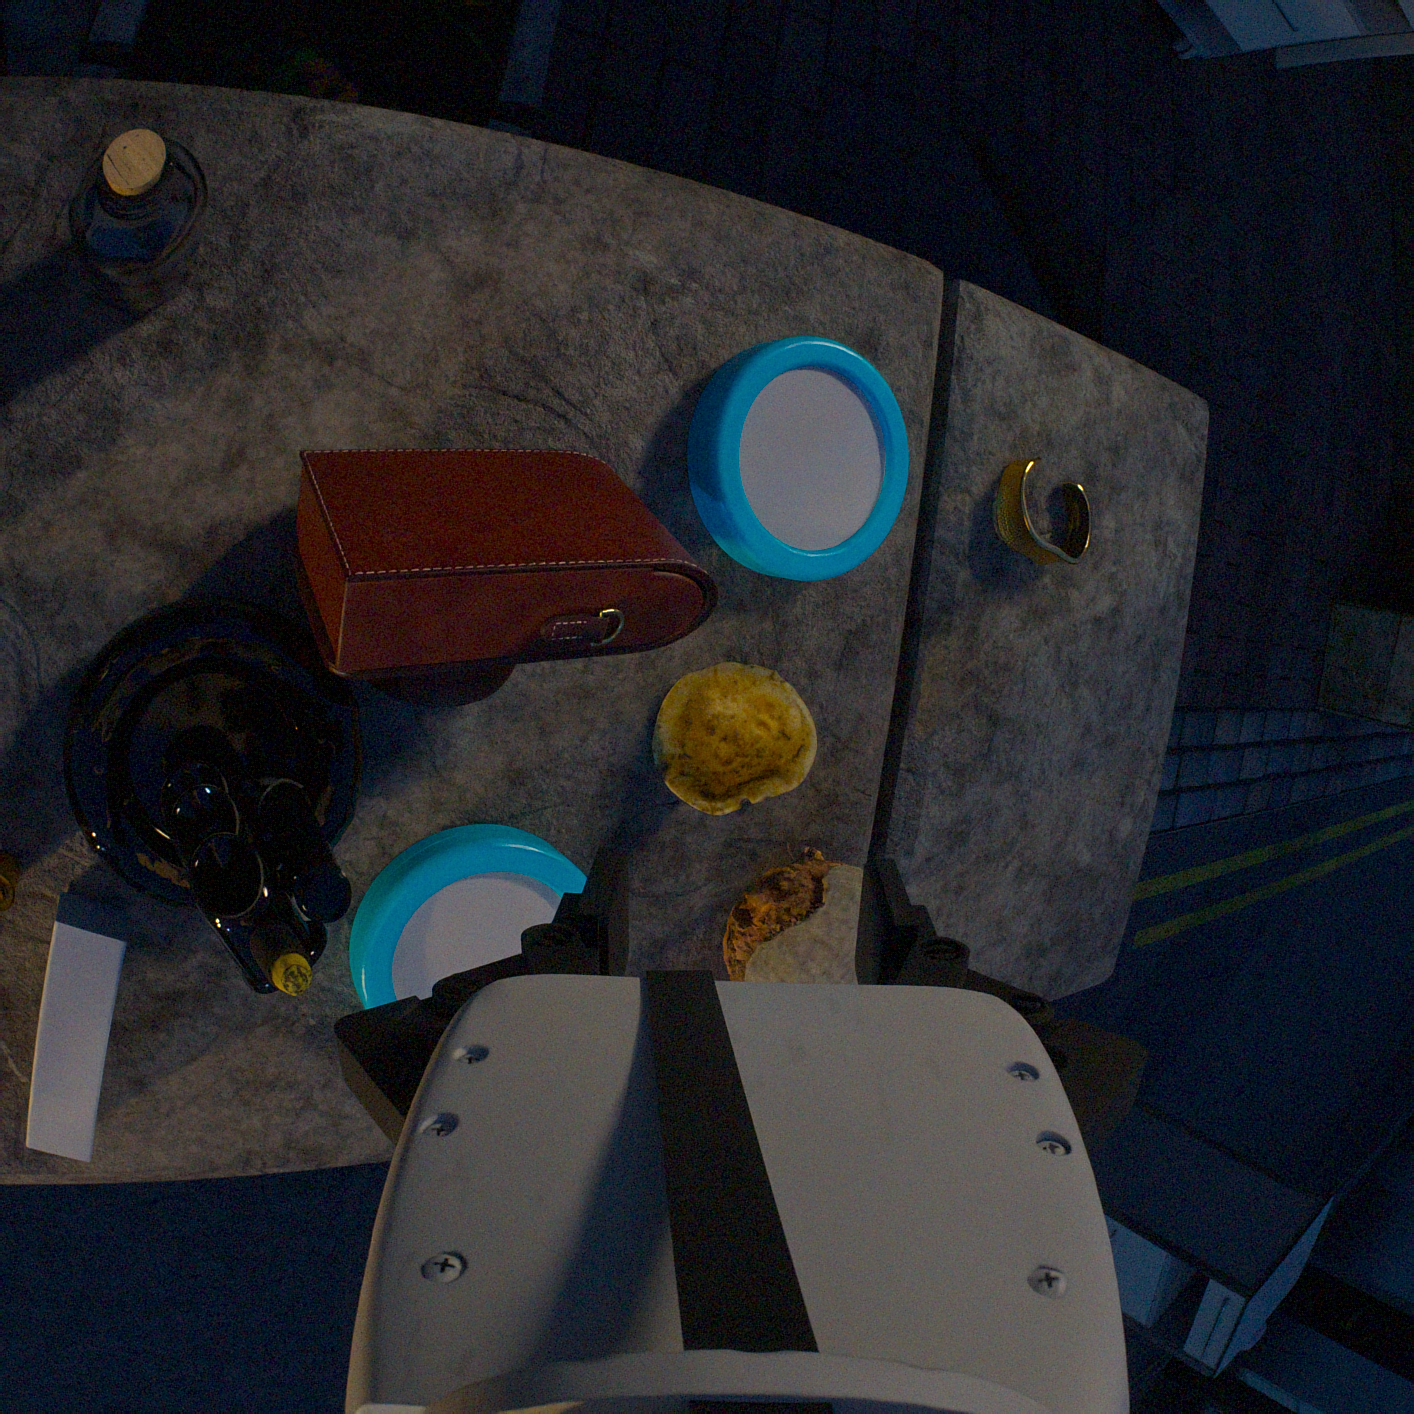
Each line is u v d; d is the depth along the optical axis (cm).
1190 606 229.6
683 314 34.7
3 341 22.0
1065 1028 16.9
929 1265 9.0
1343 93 256.4
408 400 30.0
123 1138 28.7
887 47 145.3
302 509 26.9
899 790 47.3
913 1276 8.8
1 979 25.5
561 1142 11.2
